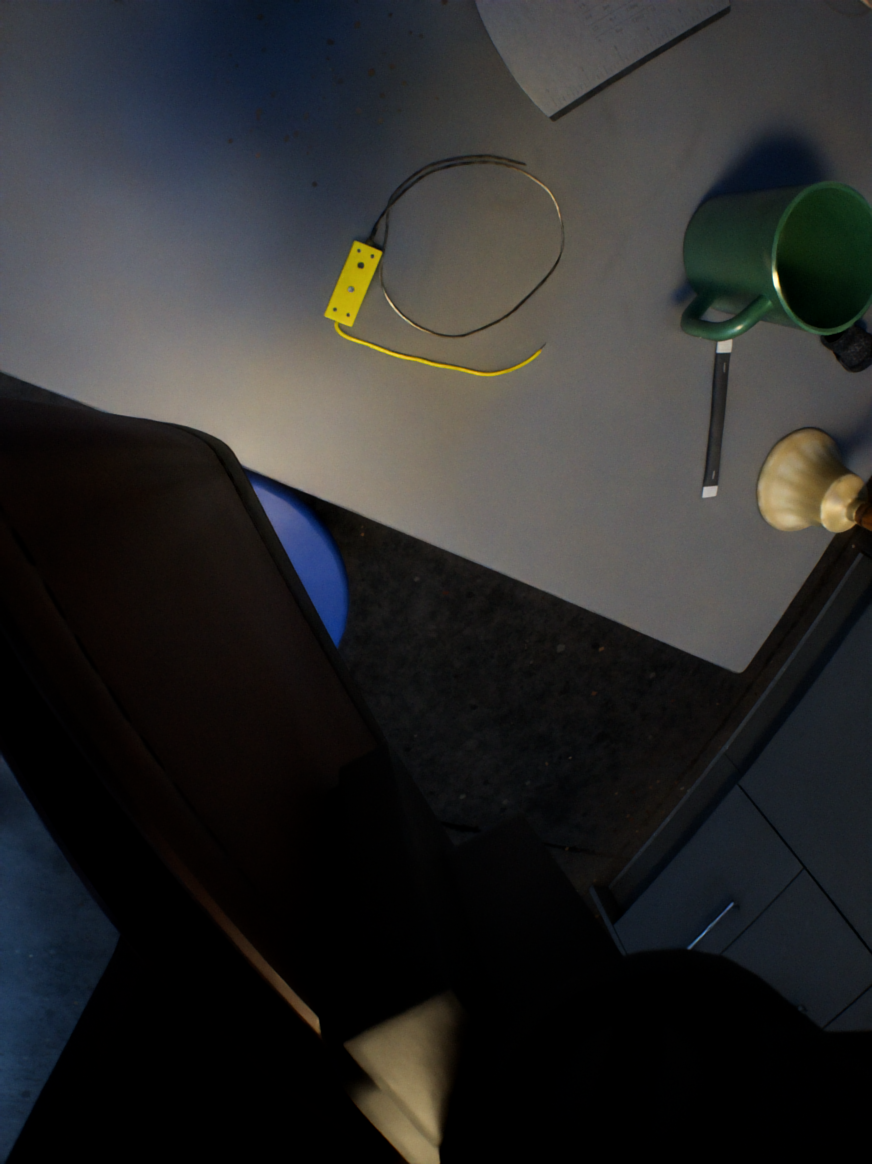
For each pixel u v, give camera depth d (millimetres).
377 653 1328
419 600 1293
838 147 359
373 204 336
